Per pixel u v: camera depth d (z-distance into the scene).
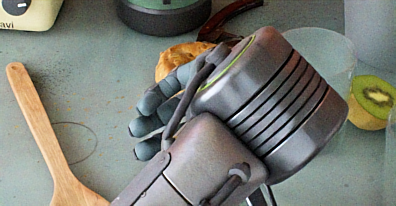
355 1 1.118
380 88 1.063
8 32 1.198
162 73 1.100
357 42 1.145
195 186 0.673
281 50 0.691
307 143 0.684
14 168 1.029
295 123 0.682
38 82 1.130
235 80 0.677
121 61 1.157
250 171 0.677
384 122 1.041
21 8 1.143
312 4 1.238
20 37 1.191
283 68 0.686
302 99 0.685
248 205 0.763
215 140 0.679
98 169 1.028
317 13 1.224
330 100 0.696
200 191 0.673
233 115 0.688
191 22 1.186
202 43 1.138
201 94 0.692
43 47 1.177
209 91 0.685
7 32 1.199
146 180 0.680
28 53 1.169
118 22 1.212
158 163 0.685
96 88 1.122
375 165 1.030
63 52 1.170
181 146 0.683
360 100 1.038
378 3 1.093
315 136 0.684
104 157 1.041
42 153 1.032
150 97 0.910
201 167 0.674
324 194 1.000
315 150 0.685
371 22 1.113
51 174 1.023
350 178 1.017
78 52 1.170
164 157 0.685
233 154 0.680
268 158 0.691
